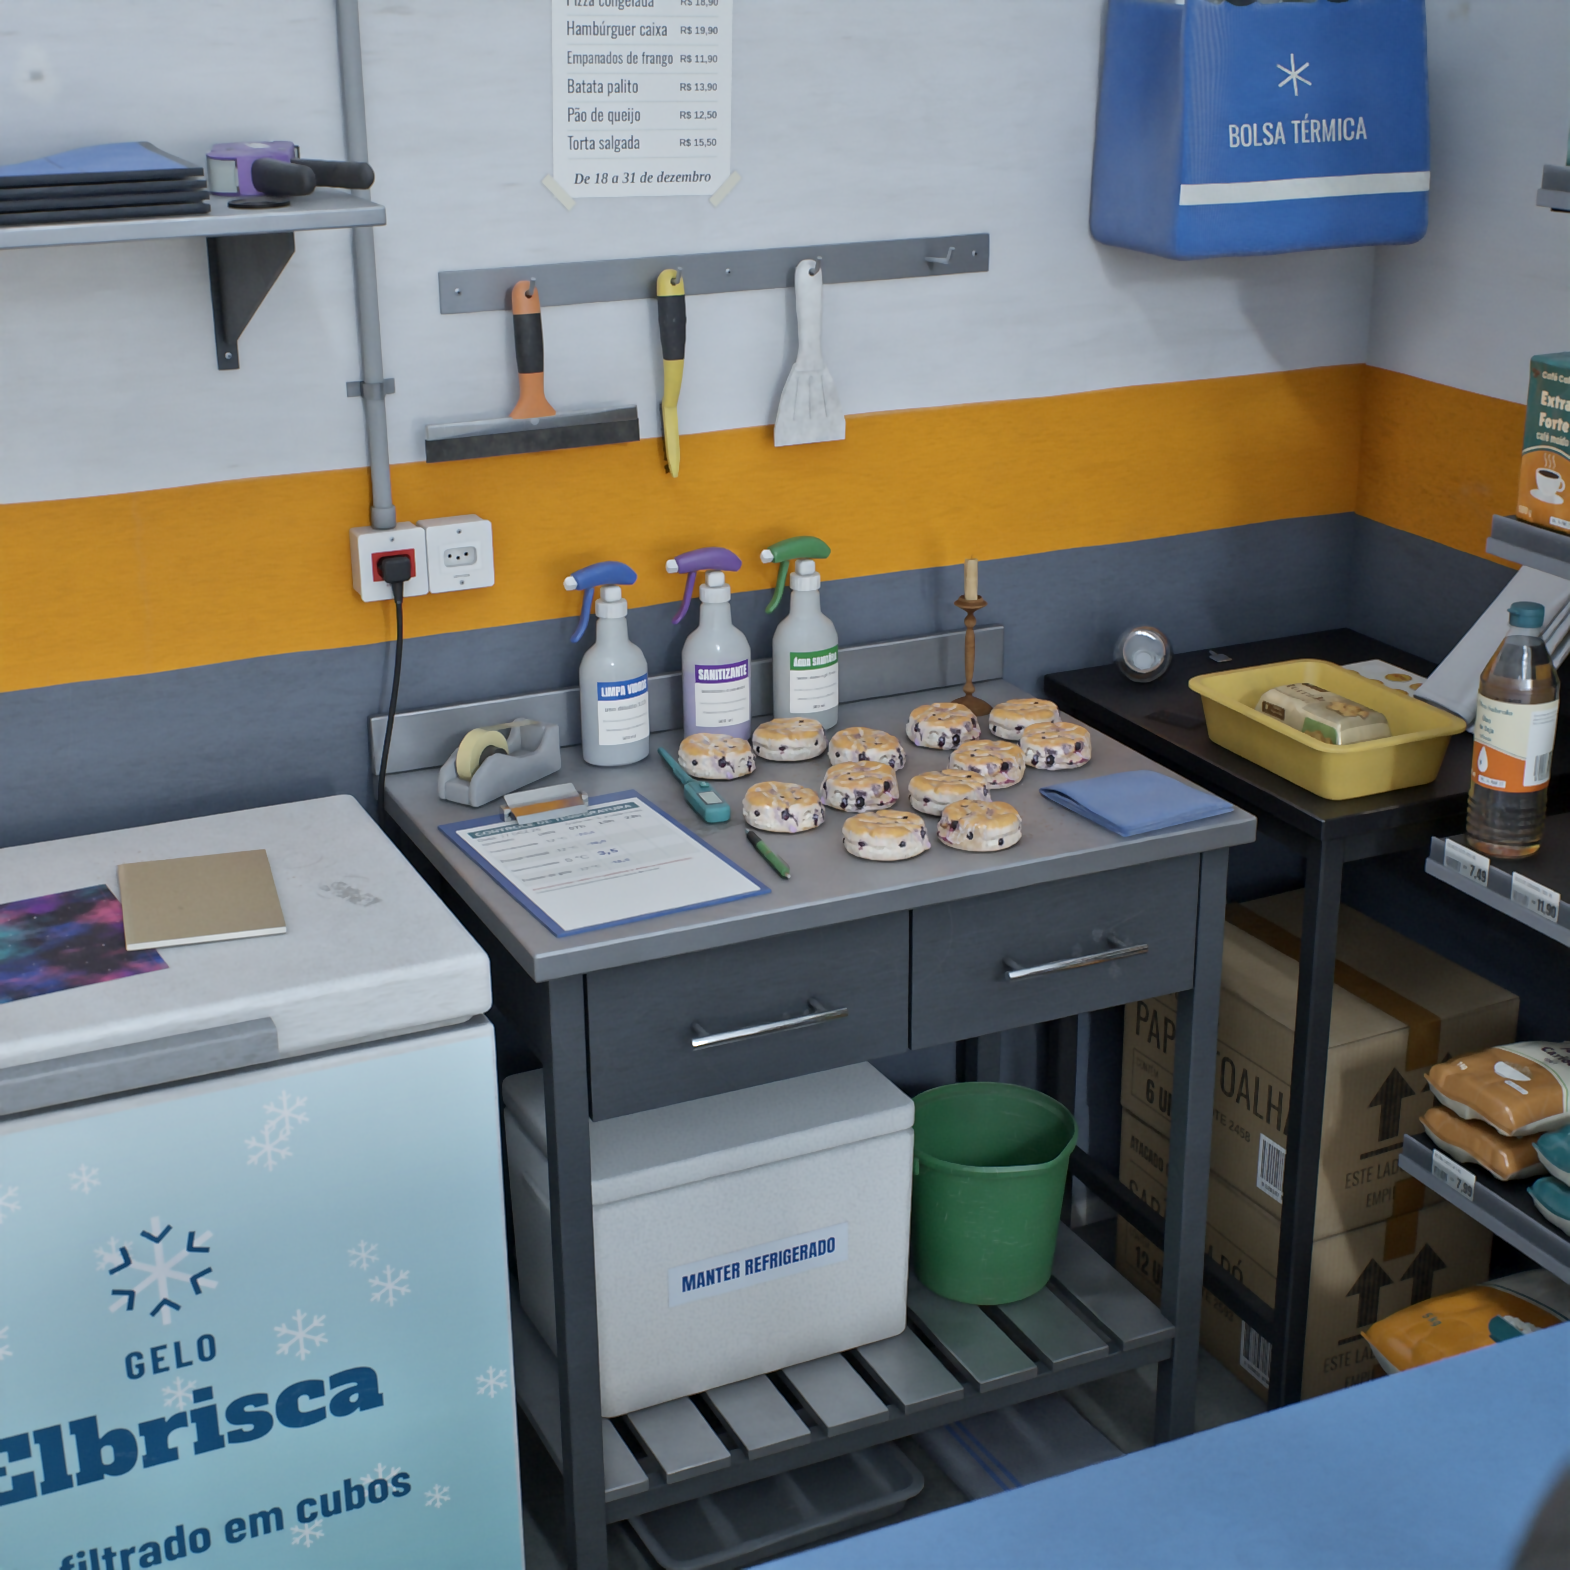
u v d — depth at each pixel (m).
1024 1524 1.600
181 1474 2.233
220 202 2.168
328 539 2.588
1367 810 2.549
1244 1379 3.005
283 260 2.173
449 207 2.530
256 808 2.562
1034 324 2.878
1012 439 2.916
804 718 2.761
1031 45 2.760
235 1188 2.163
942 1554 1.572
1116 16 2.756
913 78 2.710
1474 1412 1.714
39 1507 2.180
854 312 2.771
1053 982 2.512
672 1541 2.727
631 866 2.407
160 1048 2.061
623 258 2.630
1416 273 2.991
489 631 2.702
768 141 2.659
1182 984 2.590
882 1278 2.699
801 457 2.801
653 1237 2.536
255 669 2.599
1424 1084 2.843
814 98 2.666
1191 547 3.082
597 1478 2.462
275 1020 2.123
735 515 2.788
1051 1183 2.749
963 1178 2.722
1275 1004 2.860
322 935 2.238
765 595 2.839
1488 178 2.847
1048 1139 2.871
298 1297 2.226
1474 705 2.763
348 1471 2.311
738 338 2.719
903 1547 1.579
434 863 2.495
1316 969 2.606
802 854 2.445
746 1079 2.384
